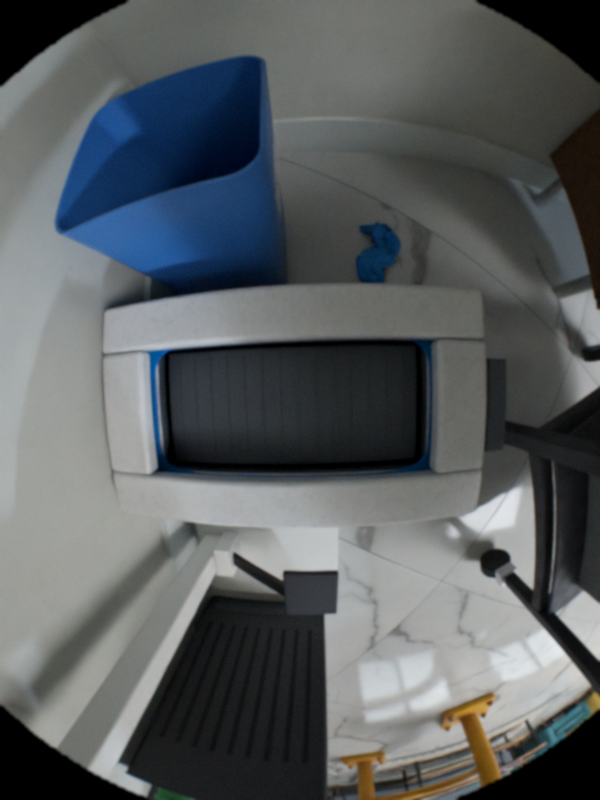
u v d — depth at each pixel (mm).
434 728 507
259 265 293
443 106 259
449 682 478
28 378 170
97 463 260
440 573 452
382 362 293
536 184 370
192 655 309
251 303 239
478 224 404
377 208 414
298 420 301
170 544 383
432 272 418
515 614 453
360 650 475
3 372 141
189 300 241
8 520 129
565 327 406
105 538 251
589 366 407
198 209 164
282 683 270
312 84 251
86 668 143
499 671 471
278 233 254
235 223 193
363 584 461
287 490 248
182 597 281
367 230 407
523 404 423
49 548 167
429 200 407
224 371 302
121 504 260
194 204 156
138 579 294
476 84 187
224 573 392
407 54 168
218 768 107
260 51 180
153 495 256
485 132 289
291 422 302
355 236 420
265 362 299
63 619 149
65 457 212
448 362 233
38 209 145
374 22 117
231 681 267
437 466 241
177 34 116
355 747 530
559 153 238
